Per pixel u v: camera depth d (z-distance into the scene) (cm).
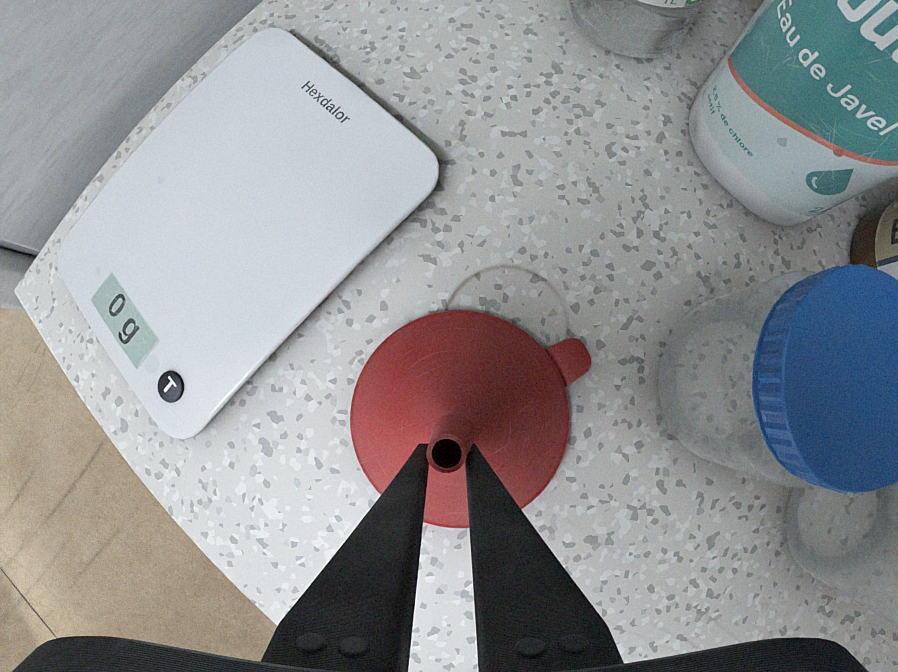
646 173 28.9
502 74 29.9
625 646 26.4
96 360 29.7
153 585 114.9
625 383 27.9
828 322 15.3
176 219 28.3
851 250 27.2
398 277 29.1
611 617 26.7
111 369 29.5
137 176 28.8
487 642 7.1
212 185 28.3
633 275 28.4
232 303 27.6
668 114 29.2
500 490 13.7
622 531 27.1
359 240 27.5
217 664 5.1
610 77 29.6
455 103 29.9
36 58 23.4
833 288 15.4
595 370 28.1
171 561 115.3
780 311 16.7
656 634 26.3
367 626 7.3
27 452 120.2
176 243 28.1
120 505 117.3
